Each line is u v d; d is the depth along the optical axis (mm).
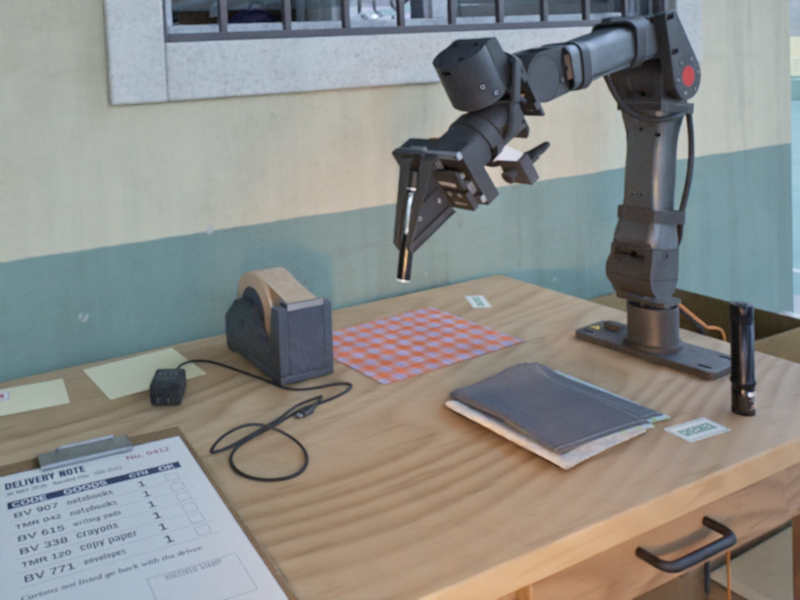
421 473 730
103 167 1097
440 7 1405
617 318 1121
